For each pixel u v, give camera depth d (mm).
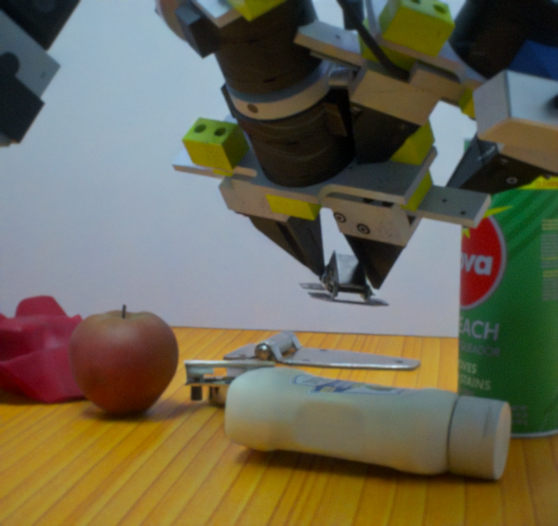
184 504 589
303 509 583
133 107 1074
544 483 629
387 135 636
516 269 706
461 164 680
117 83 1074
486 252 713
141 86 1070
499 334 713
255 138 650
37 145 1092
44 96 1086
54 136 1089
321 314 1066
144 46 1066
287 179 662
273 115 627
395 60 607
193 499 596
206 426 738
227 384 781
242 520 566
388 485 623
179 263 1082
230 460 665
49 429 727
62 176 1091
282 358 929
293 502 593
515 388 714
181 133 1069
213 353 968
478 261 718
